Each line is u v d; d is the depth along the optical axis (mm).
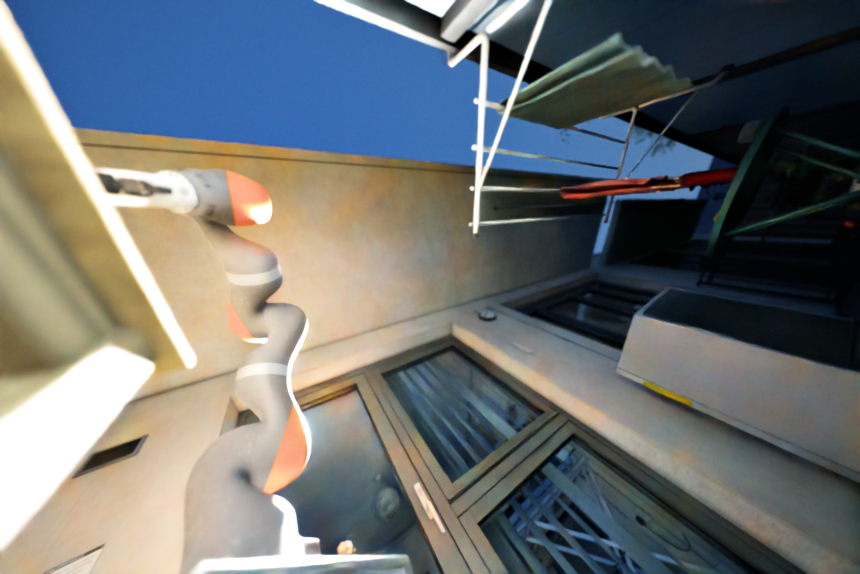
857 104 937
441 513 1064
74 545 878
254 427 573
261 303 703
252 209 565
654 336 1219
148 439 1300
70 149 184
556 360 1846
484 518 1060
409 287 2510
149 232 1380
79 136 1152
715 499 1026
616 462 1252
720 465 1065
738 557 920
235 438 535
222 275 1627
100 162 1209
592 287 4012
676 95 754
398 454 1337
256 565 249
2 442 119
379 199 2035
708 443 1164
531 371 1754
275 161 1580
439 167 2240
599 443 1356
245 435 545
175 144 1323
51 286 173
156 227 1388
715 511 1035
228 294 1681
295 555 385
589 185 708
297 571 274
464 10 431
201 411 1479
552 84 465
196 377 1741
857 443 822
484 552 940
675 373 1202
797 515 886
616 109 556
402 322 2598
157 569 810
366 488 2868
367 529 3163
